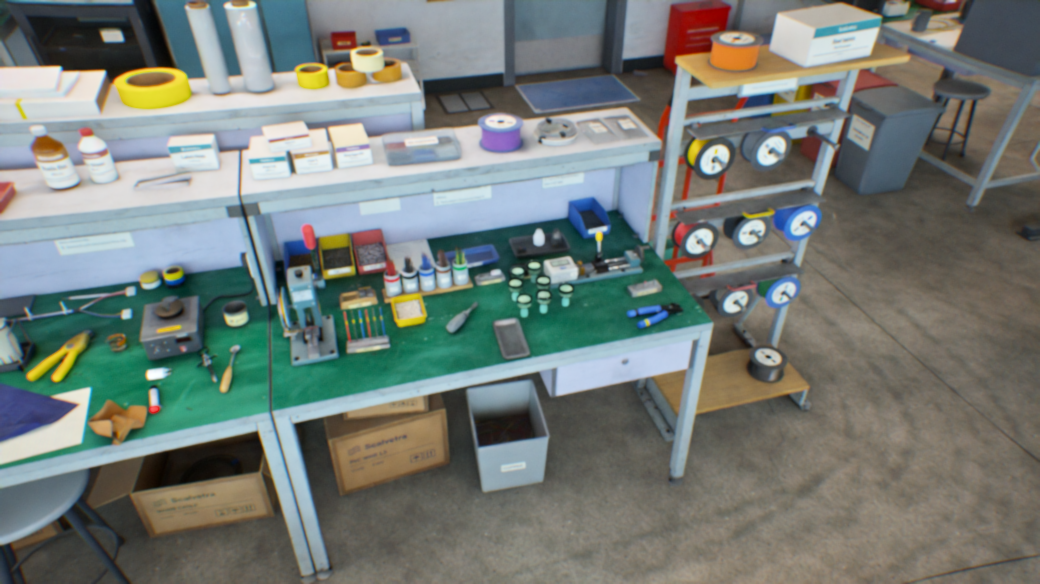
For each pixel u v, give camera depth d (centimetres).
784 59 224.3
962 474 277.6
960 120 538.4
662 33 618.7
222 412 193.8
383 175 218.6
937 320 351.4
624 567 243.4
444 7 553.7
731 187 459.9
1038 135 514.1
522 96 584.7
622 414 299.3
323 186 213.5
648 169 248.3
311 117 235.7
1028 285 374.5
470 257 253.9
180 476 273.3
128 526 257.6
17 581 235.6
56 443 186.0
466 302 233.0
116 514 261.6
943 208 437.0
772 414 300.4
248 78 234.4
